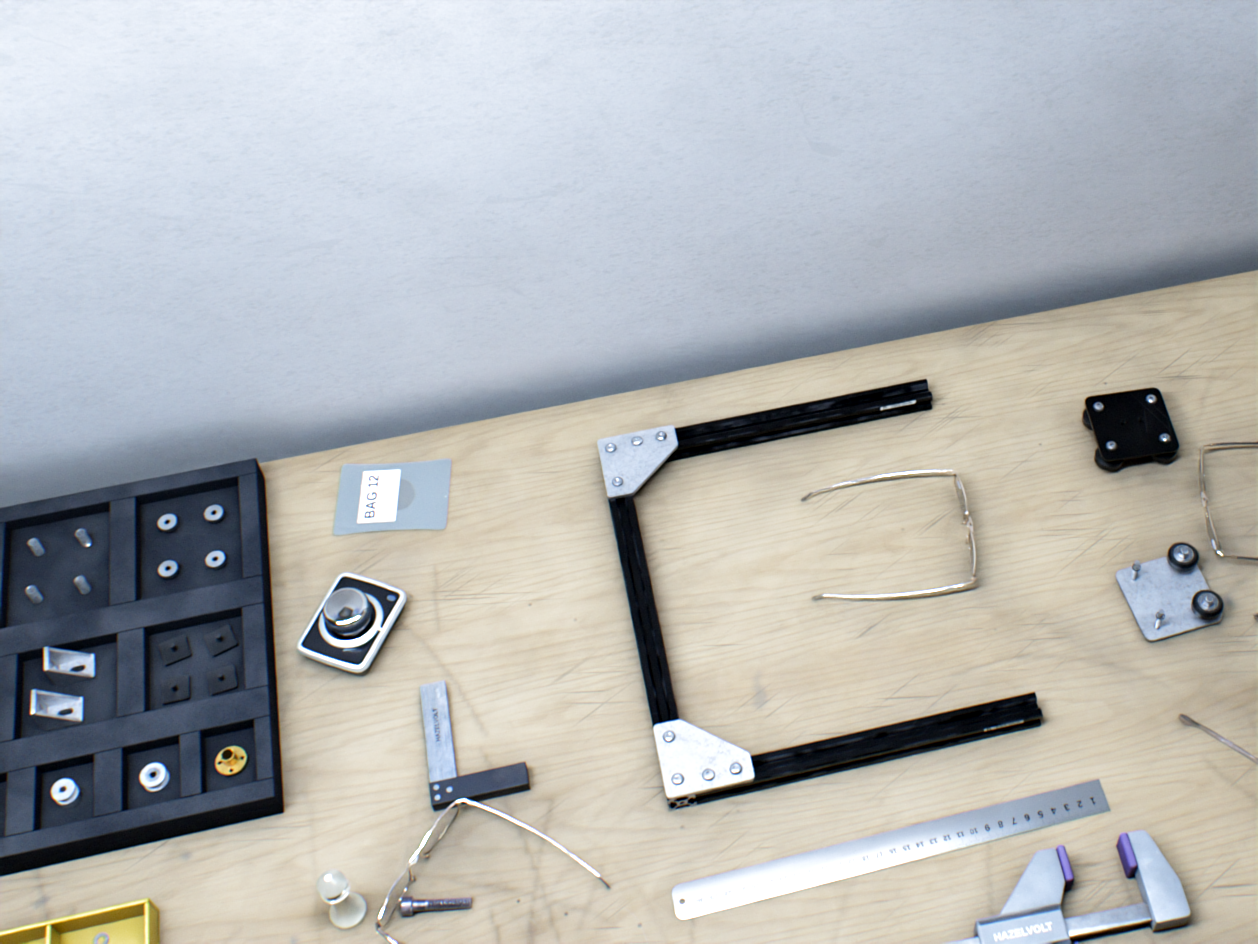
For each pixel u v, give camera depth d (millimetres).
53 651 1331
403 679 1358
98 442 1444
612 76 1269
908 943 1231
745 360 1567
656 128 1319
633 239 1408
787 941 1233
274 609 1397
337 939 1234
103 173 1226
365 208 1312
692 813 1291
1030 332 1567
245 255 1320
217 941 1234
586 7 1214
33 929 1218
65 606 1381
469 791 1289
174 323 1358
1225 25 1380
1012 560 1422
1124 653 1370
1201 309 1582
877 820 1287
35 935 1226
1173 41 1380
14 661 1336
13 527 1421
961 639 1378
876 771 1310
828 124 1360
